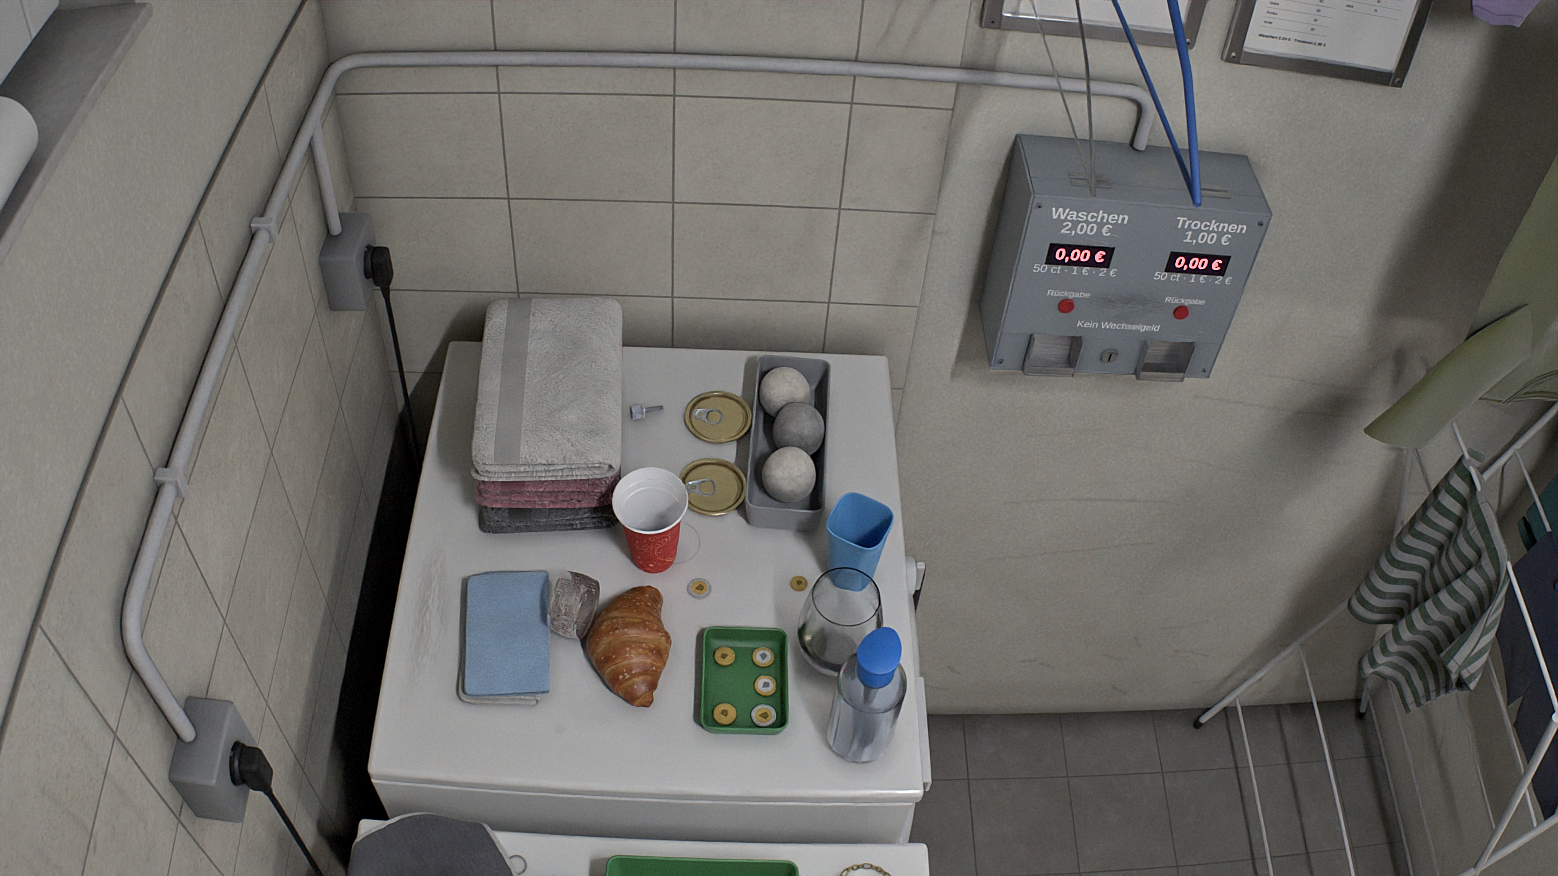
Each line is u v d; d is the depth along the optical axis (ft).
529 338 4.653
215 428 3.460
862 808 4.102
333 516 4.713
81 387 2.618
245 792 3.281
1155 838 7.353
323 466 4.572
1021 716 7.918
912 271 5.177
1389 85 4.420
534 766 4.016
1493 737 6.433
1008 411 5.828
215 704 3.202
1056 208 4.496
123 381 2.836
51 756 2.380
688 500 4.783
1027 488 6.243
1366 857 7.238
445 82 4.468
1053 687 7.699
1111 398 5.770
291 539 4.193
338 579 4.783
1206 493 6.302
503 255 5.088
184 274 3.179
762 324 5.389
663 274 5.178
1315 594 7.043
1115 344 5.001
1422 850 7.072
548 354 4.604
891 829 4.239
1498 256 5.091
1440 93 4.468
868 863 3.850
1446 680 5.117
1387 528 6.584
